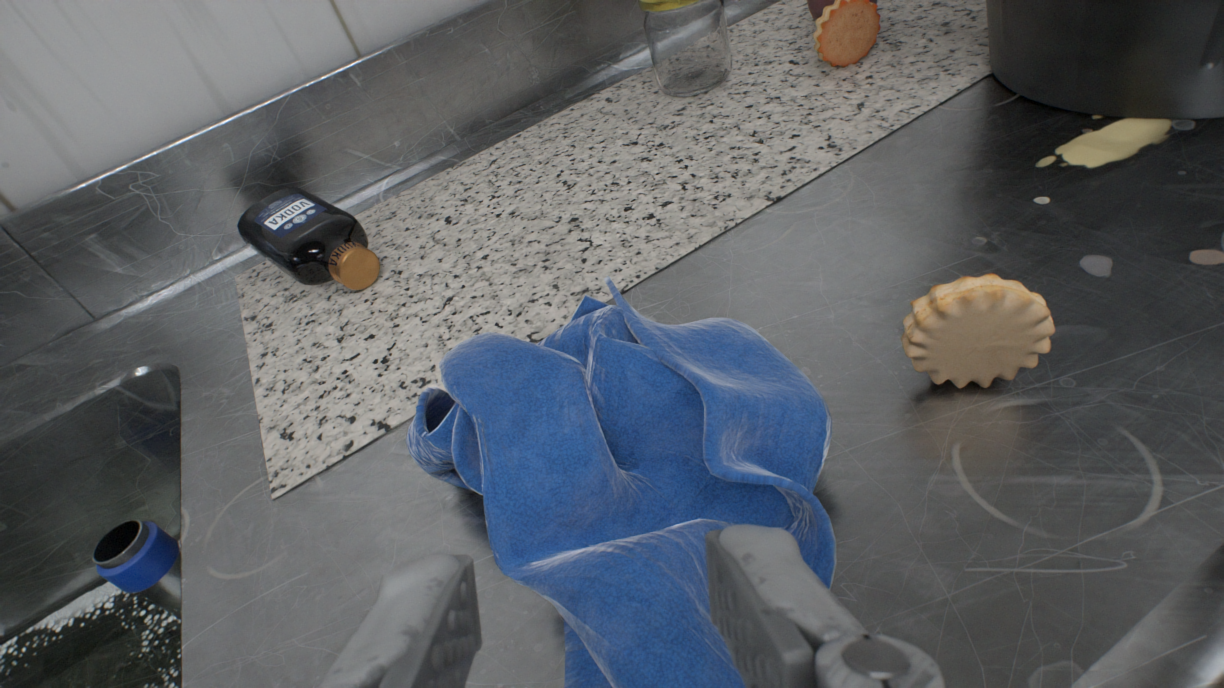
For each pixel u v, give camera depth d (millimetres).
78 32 483
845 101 480
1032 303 235
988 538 221
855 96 482
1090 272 295
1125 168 341
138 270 560
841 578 225
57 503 496
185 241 568
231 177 562
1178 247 292
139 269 561
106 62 499
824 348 306
